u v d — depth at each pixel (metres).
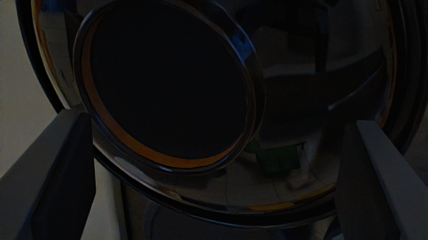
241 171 0.159
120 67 0.154
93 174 0.114
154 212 0.268
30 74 0.277
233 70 0.141
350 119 0.144
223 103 0.147
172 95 0.152
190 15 0.131
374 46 0.135
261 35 0.135
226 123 0.149
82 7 0.152
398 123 0.154
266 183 0.160
